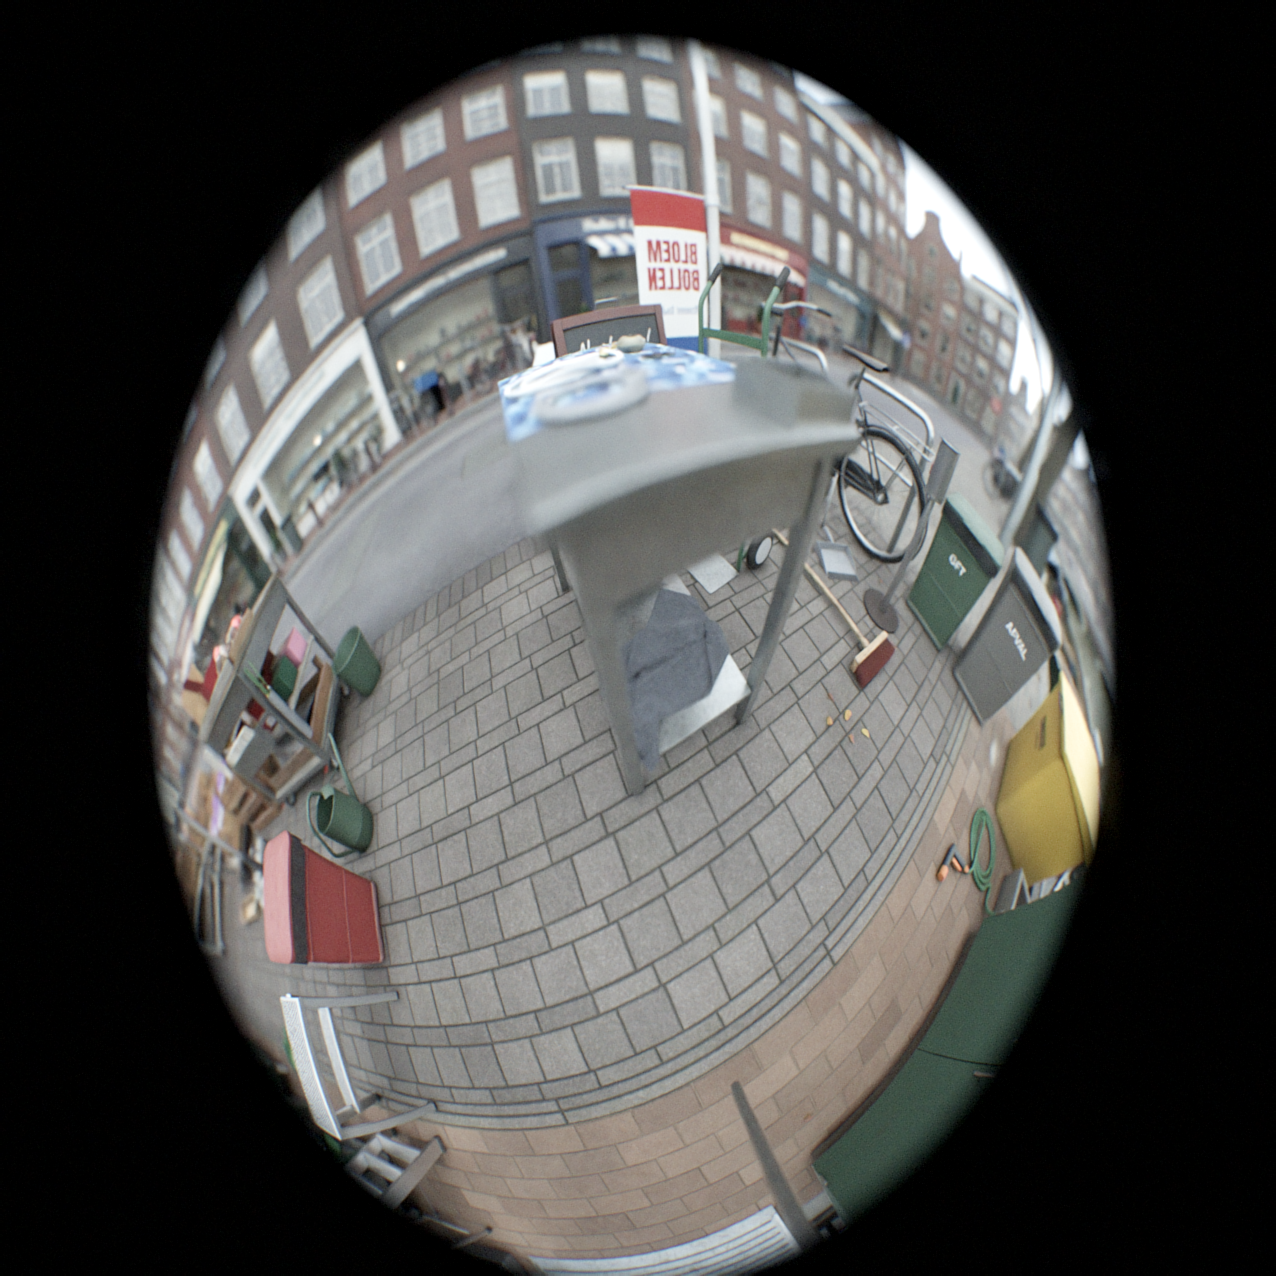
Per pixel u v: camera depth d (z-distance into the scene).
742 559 1.355
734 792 0.919
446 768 1.055
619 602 0.396
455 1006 0.599
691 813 0.905
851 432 0.317
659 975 0.672
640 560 0.366
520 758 1.055
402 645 1.449
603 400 0.350
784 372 0.364
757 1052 0.493
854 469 1.276
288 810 0.918
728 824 0.872
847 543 1.465
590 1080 0.501
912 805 0.739
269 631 0.633
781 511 0.424
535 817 0.945
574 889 0.822
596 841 0.898
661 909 0.771
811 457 0.317
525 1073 0.501
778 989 0.586
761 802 0.888
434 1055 0.477
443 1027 0.547
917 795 0.749
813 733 0.971
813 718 0.997
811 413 0.287
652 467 0.253
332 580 2.291
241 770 0.472
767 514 0.415
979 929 0.310
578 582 0.331
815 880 0.728
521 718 1.137
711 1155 0.305
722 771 0.959
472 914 0.777
